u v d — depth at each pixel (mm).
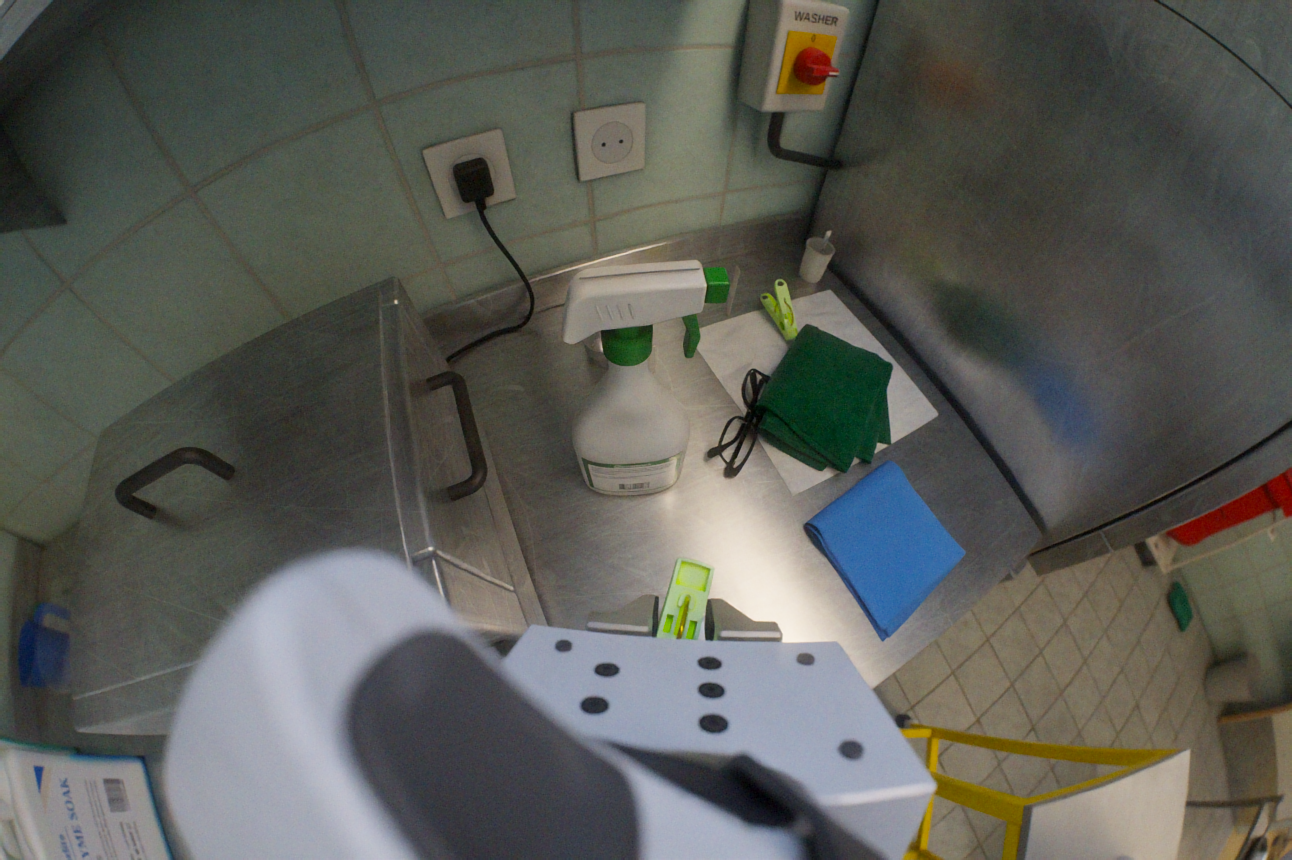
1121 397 282
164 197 215
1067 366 334
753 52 348
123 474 176
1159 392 241
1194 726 746
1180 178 156
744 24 335
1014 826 254
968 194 370
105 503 164
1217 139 108
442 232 416
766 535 415
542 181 421
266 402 208
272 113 228
